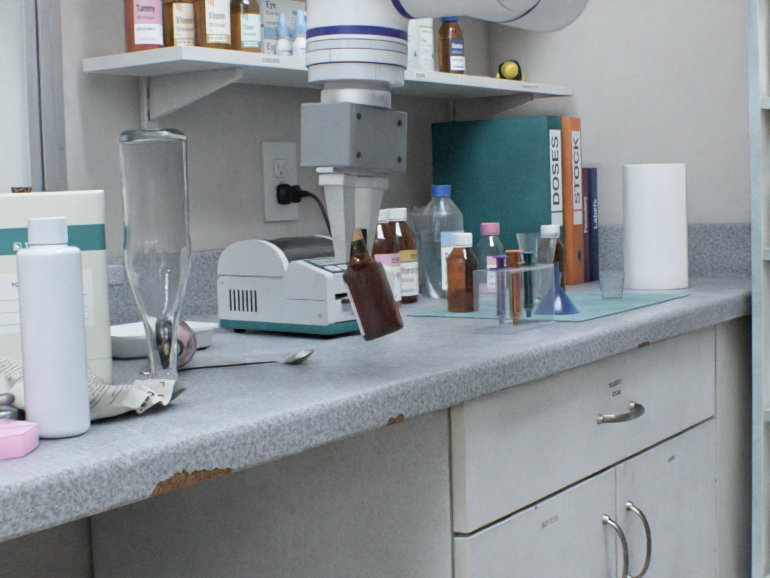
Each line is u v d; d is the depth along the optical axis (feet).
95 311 3.962
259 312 5.336
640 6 7.873
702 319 6.128
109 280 5.206
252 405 3.589
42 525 2.770
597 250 7.732
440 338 5.035
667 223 6.902
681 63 7.755
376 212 4.132
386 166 4.057
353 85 3.938
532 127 7.211
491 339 4.948
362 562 4.735
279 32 5.965
